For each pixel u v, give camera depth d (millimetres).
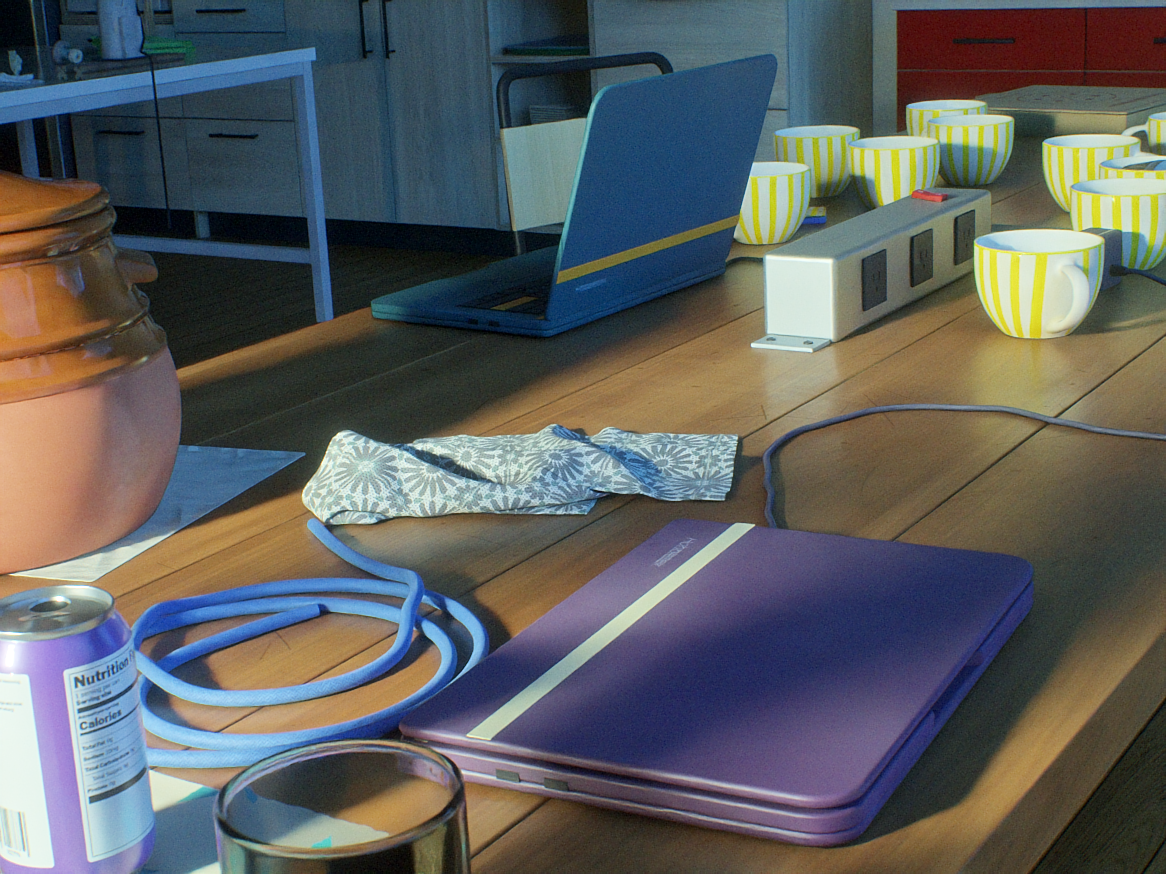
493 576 1168
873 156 2287
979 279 1681
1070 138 2306
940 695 915
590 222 1747
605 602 1041
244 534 1268
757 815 824
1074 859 2302
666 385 1587
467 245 6318
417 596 1094
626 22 5707
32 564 1212
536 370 1658
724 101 1857
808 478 1324
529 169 3240
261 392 1632
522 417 1514
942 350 1655
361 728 944
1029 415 1439
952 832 830
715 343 1721
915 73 5305
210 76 4839
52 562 1221
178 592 1168
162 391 1259
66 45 5002
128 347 1234
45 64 5005
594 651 974
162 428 1258
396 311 1863
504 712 908
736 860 816
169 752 928
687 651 969
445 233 6353
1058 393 1503
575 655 971
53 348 1184
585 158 1693
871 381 1566
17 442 1169
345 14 6251
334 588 1150
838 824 815
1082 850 2322
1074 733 918
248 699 992
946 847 817
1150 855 2303
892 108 5973
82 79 4502
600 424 1483
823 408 1495
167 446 1270
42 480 1182
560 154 3288
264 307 5657
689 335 1757
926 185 2304
